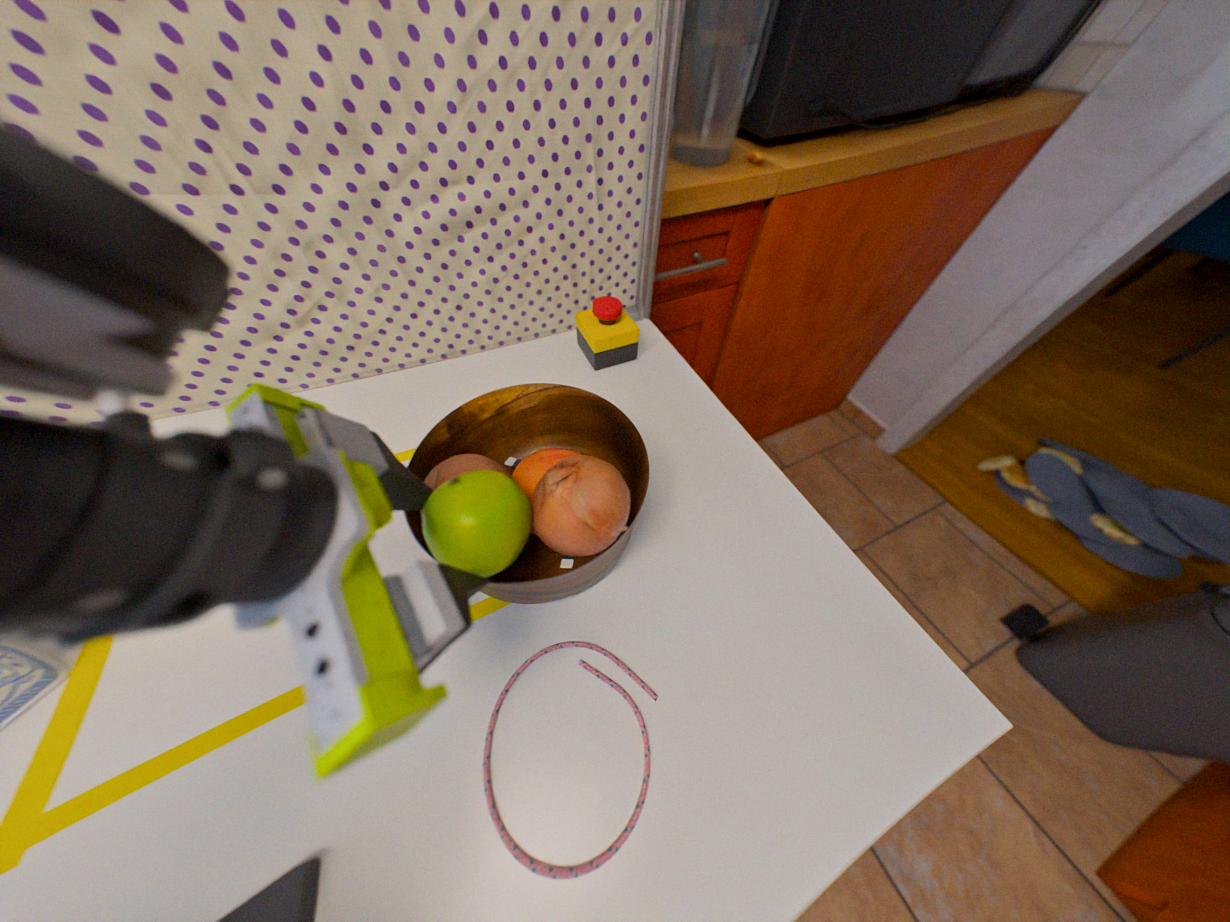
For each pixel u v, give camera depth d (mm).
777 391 1251
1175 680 835
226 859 260
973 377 1176
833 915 795
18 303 95
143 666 316
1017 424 1607
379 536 379
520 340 570
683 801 276
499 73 363
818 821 275
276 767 281
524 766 282
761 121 679
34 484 106
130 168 327
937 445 1521
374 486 181
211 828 267
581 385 522
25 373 106
